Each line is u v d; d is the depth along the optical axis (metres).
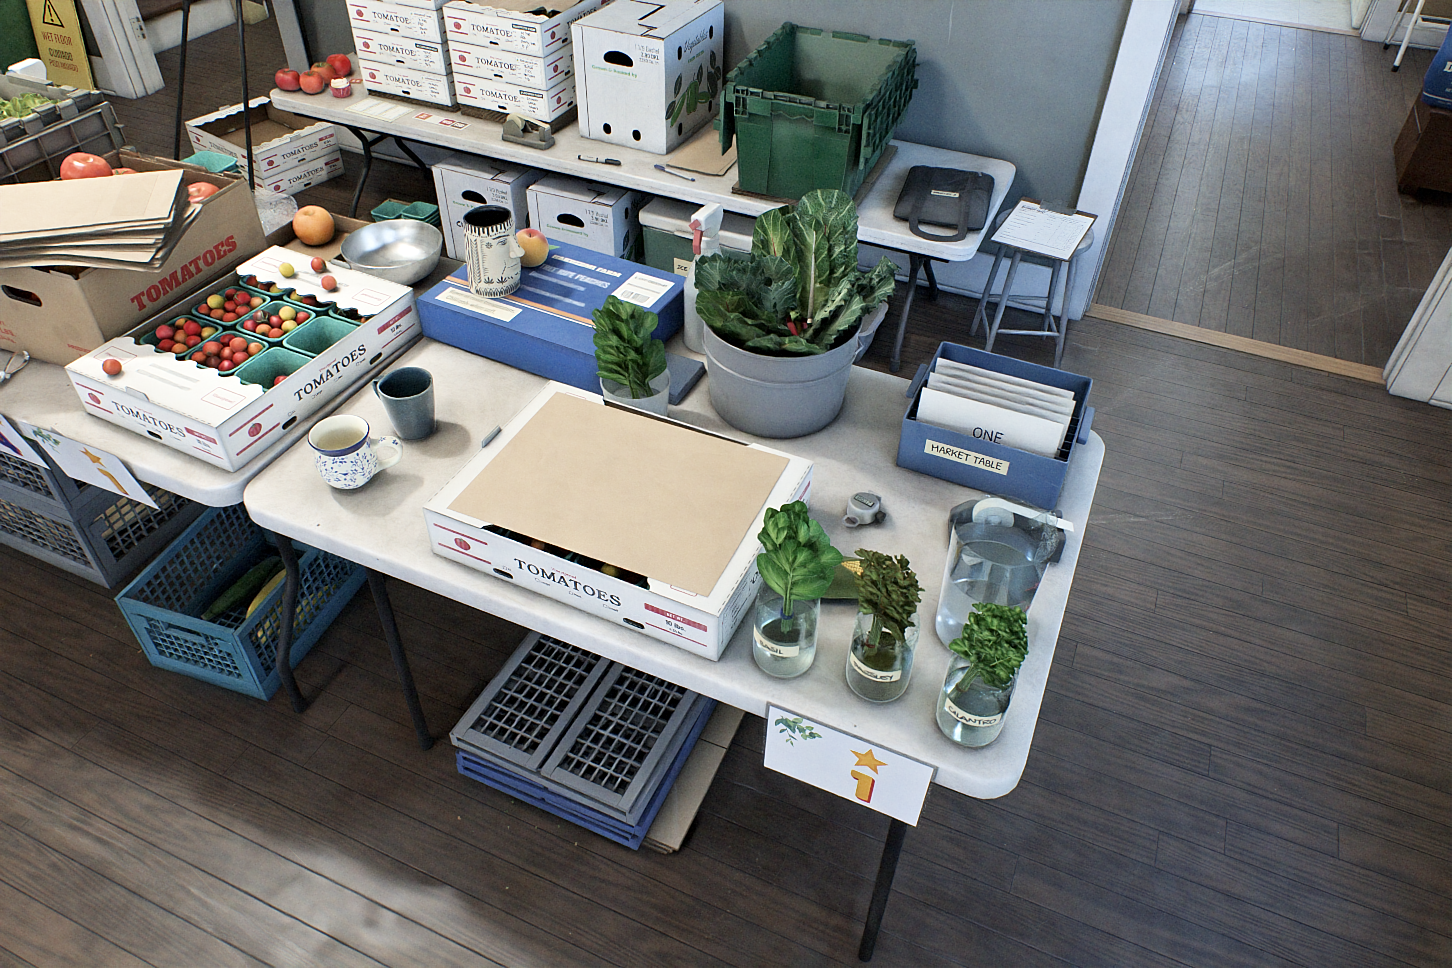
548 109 3.130
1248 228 3.868
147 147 4.197
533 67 3.058
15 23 4.384
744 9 3.192
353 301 1.805
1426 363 2.981
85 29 4.448
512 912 1.828
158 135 4.287
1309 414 2.994
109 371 1.608
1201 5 5.958
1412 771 2.088
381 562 1.480
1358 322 3.381
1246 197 4.067
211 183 1.929
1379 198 4.086
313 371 1.679
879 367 3.127
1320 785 2.059
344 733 2.102
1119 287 3.519
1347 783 2.064
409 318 1.857
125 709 2.134
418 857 1.902
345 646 2.272
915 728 1.264
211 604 2.339
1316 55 5.349
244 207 1.908
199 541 2.266
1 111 1.957
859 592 1.244
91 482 1.742
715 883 1.877
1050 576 1.464
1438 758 2.113
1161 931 1.827
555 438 1.529
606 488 1.447
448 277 1.887
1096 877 1.901
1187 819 1.995
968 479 1.593
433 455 1.635
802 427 1.675
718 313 1.583
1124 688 2.231
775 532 1.175
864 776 1.308
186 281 1.824
